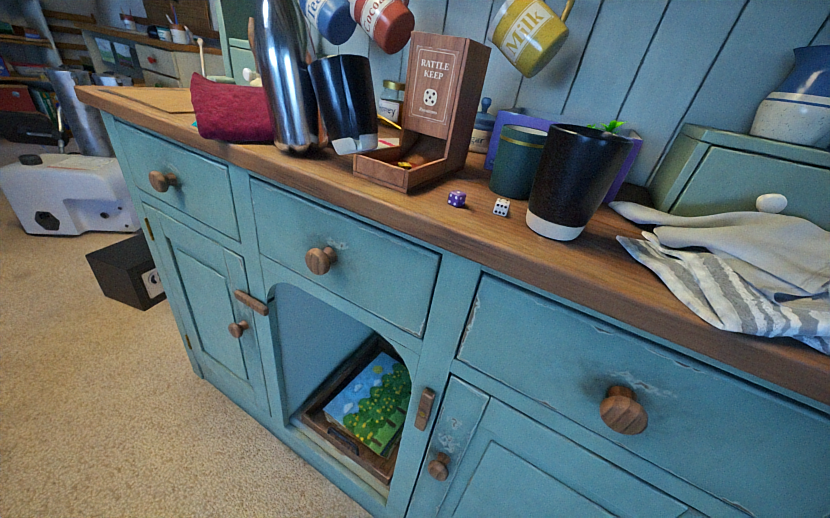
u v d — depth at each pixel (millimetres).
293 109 400
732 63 489
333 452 834
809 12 436
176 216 666
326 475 868
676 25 502
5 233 1557
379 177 389
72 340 1119
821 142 477
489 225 338
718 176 423
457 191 368
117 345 1129
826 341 226
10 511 726
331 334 923
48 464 810
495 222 348
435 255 372
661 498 352
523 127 434
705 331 245
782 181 395
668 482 341
